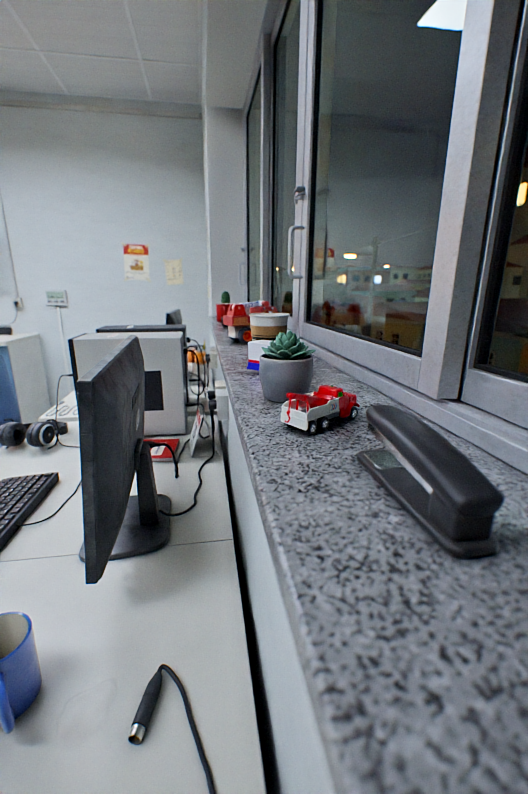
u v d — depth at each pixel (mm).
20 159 2881
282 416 435
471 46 381
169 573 664
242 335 1122
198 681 481
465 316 437
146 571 669
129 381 649
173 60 2403
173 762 398
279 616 373
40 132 2853
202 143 3036
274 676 421
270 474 331
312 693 163
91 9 1969
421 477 267
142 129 2948
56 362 3334
